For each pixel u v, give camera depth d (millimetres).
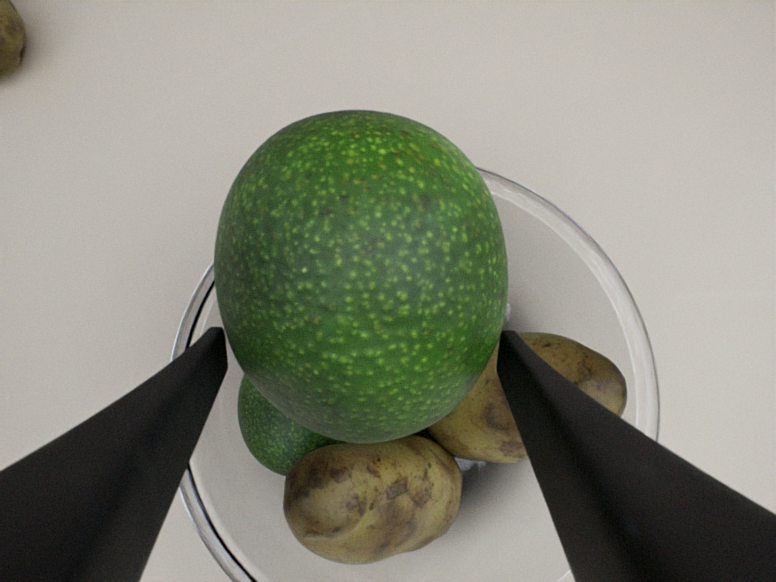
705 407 310
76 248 311
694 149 343
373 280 93
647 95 349
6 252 309
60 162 321
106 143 325
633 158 339
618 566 69
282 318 98
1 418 290
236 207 104
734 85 354
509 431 236
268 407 231
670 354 315
